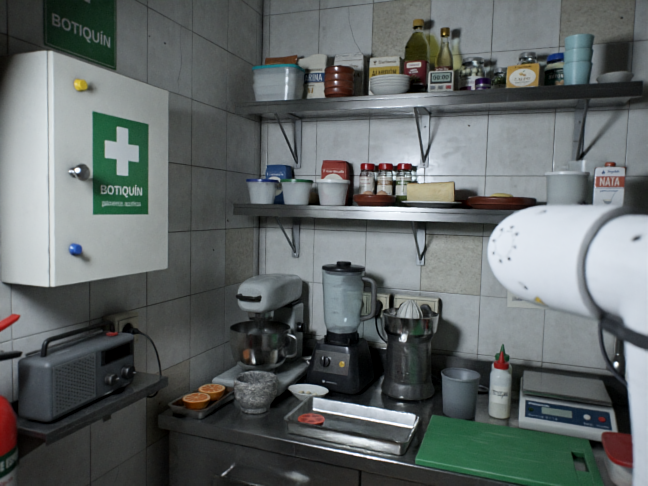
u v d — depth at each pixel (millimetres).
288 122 1973
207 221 1699
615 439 1223
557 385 1516
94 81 1045
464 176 1755
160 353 1504
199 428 1408
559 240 538
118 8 1286
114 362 1162
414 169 1814
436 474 1185
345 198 1705
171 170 1511
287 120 1974
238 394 1466
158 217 1251
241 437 1363
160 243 1263
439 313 1810
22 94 980
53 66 953
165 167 1267
